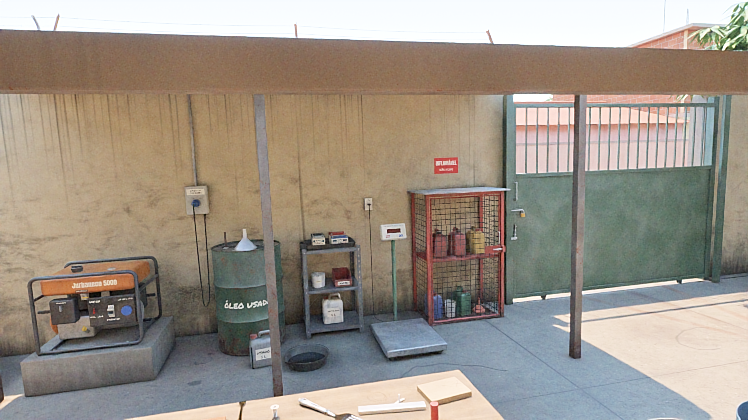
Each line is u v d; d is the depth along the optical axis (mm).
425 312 4087
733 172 5154
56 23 3589
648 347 3371
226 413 1261
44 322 3674
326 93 343
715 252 4962
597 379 2911
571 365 3122
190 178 3808
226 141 3842
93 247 3695
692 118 5132
